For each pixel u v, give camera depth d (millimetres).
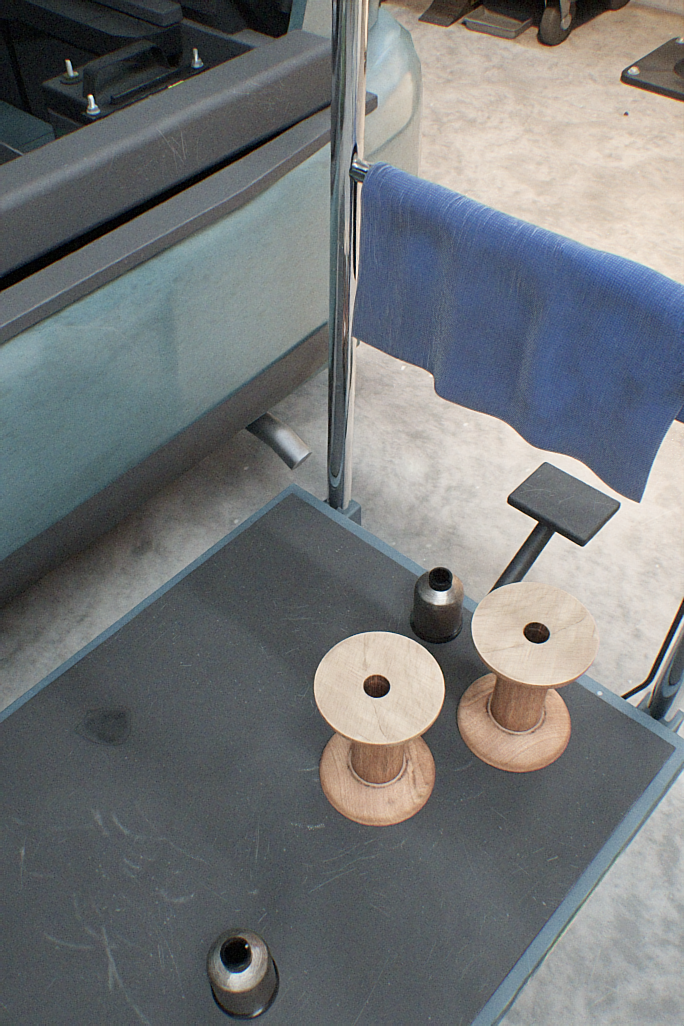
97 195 856
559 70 2436
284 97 968
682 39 2465
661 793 809
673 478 1461
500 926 736
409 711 702
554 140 2190
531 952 725
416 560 1370
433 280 777
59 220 839
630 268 651
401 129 1110
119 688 892
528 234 688
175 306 921
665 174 2070
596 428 751
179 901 758
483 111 2298
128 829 799
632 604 1305
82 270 835
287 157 959
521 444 1523
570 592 1322
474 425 1556
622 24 2616
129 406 940
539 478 1043
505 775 820
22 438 854
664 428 695
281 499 1052
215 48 1102
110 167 851
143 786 825
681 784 1127
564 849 775
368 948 729
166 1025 697
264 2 1338
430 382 1632
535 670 721
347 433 988
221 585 970
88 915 753
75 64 1337
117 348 889
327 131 997
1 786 829
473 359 789
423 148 2186
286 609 947
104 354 880
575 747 835
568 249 671
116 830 799
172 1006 706
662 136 2185
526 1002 975
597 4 2716
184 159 910
